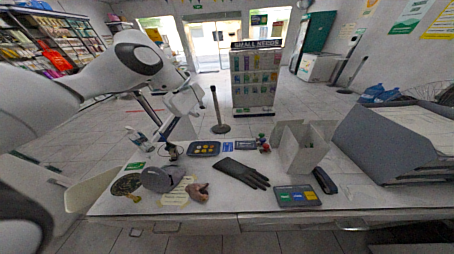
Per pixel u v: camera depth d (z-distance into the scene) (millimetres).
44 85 162
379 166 499
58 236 1133
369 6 2766
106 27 4521
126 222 511
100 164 1791
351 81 3083
